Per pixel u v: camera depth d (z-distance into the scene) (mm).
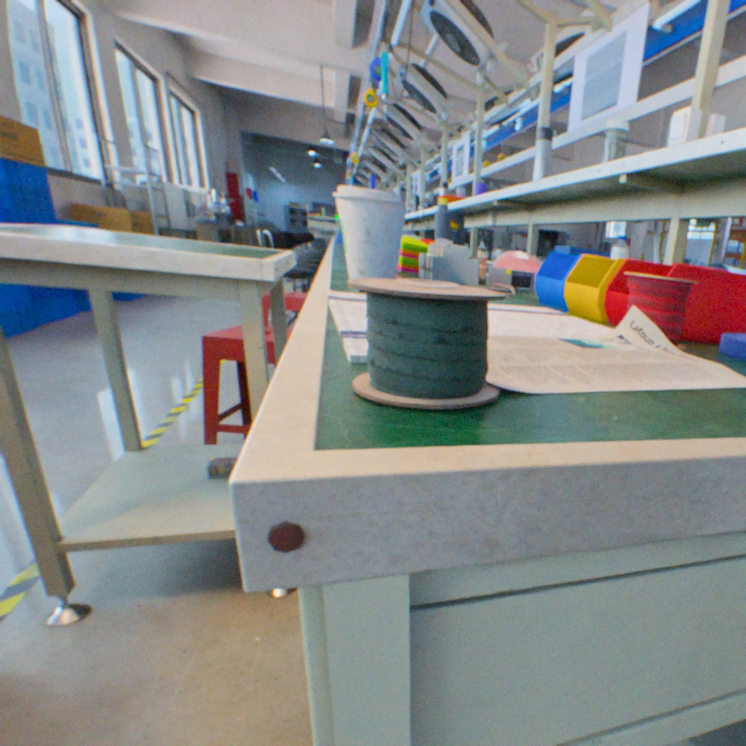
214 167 11112
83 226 4028
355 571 151
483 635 198
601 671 234
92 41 5635
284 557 140
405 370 204
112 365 1332
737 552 238
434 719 204
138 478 1281
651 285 415
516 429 198
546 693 225
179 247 1021
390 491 146
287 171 17647
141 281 901
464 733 214
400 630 166
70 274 860
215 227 7659
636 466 178
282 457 144
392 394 210
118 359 1332
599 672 233
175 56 8649
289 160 17555
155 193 6736
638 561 214
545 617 207
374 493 144
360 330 339
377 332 204
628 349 400
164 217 6283
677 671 257
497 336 381
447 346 205
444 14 2444
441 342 203
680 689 264
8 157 3091
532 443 185
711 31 1323
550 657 217
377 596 158
